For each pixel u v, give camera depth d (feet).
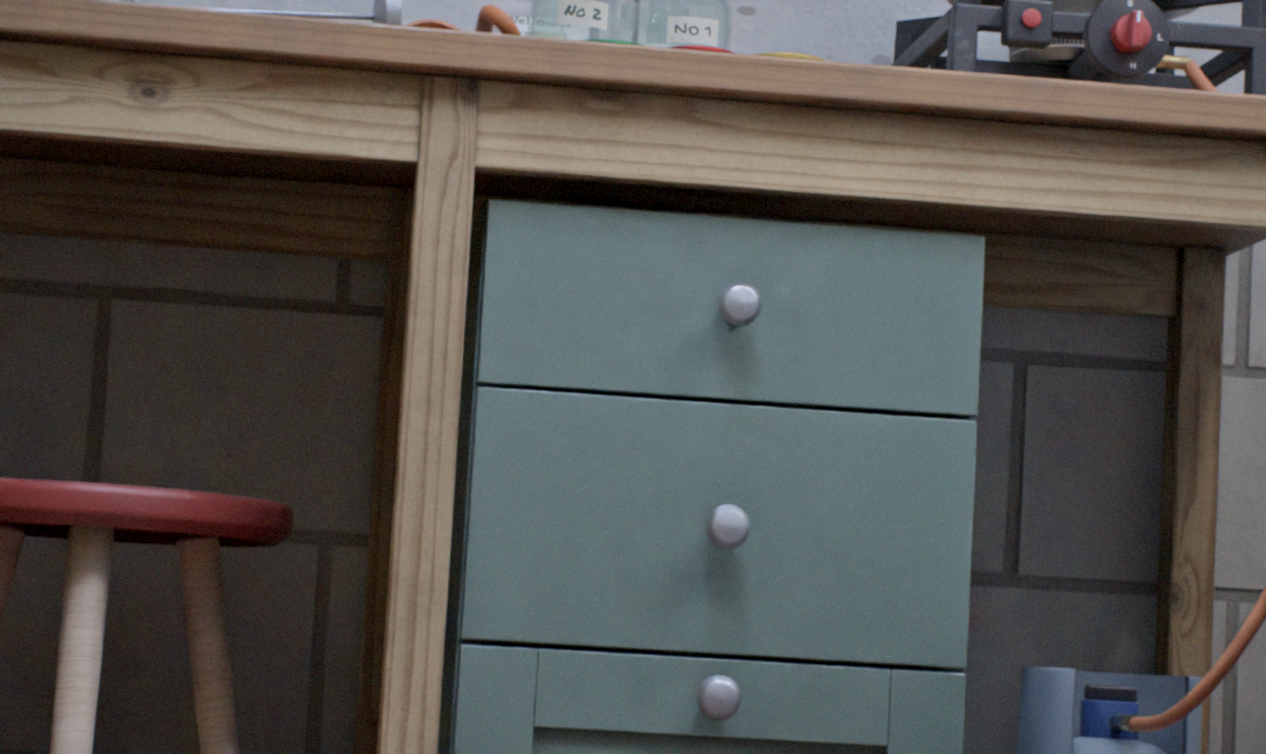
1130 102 7.488
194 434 9.142
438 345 7.275
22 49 7.230
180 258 9.187
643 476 7.389
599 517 7.365
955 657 7.444
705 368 7.435
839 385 7.474
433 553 7.224
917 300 7.520
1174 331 9.379
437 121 7.328
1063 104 7.466
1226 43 8.093
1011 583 9.432
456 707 7.280
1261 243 9.632
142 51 7.268
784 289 7.480
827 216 9.174
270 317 9.206
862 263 7.511
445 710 7.611
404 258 9.029
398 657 7.190
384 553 8.936
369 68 7.322
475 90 7.347
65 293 9.145
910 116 7.494
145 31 7.193
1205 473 9.281
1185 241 9.275
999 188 7.506
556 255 7.415
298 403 9.191
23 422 9.080
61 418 9.096
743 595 7.392
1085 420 9.501
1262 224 7.583
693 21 7.889
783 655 7.390
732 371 7.443
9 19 7.154
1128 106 7.486
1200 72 8.020
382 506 8.949
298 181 9.051
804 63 7.392
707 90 7.362
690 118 7.423
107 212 8.969
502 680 7.296
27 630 9.021
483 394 7.358
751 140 7.437
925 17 8.831
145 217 8.982
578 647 8.910
